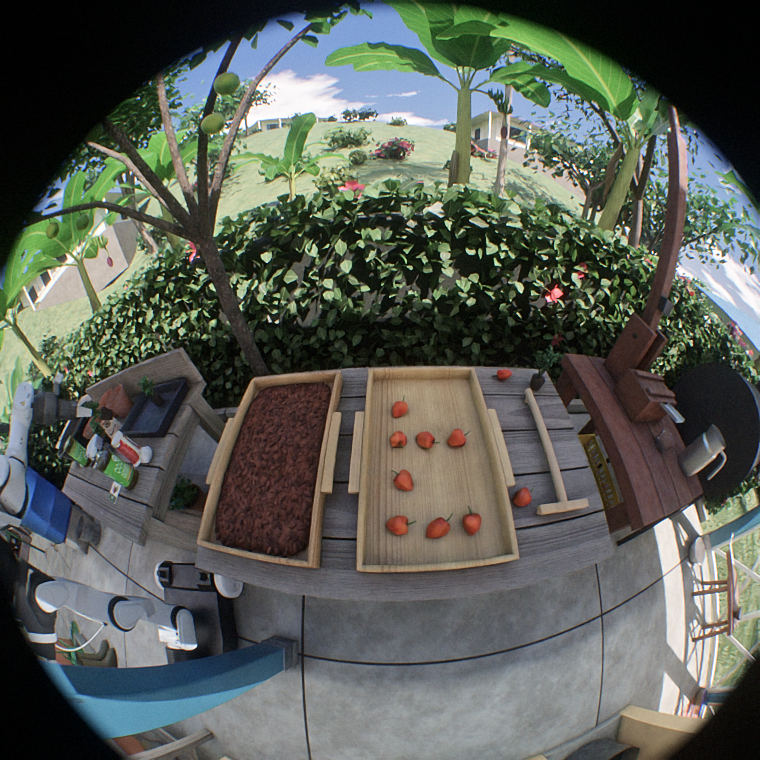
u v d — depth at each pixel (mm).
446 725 527
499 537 422
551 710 466
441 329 1127
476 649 772
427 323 1213
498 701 579
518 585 369
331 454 502
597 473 918
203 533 393
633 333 496
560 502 426
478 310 1143
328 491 455
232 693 303
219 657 401
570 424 580
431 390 645
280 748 365
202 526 396
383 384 662
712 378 360
